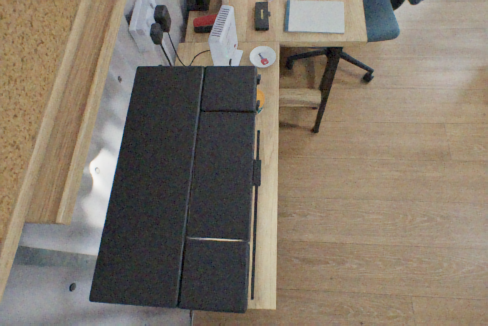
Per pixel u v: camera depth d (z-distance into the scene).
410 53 1.919
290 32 1.115
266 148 0.893
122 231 0.521
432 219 1.551
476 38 1.925
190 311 1.476
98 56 0.485
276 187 0.849
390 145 1.710
